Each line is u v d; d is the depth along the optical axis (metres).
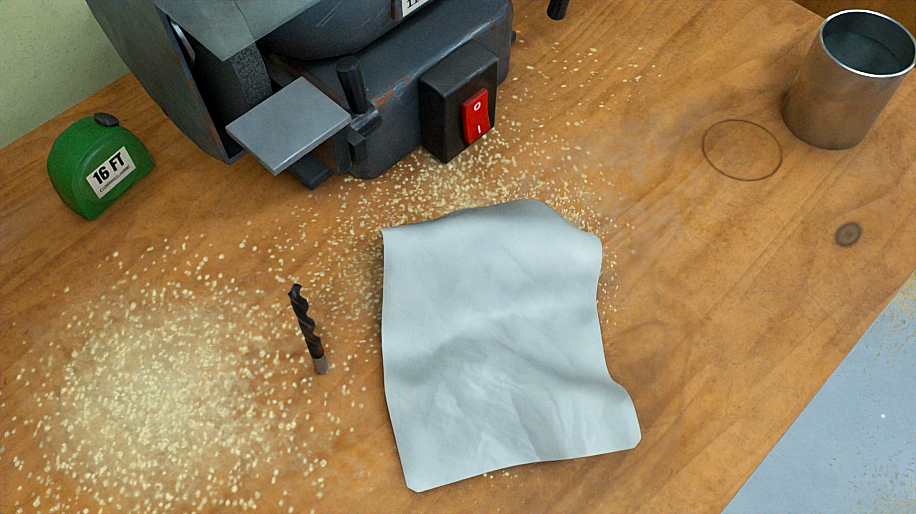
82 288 0.583
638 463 0.515
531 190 0.632
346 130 0.495
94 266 0.593
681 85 0.693
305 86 0.485
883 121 0.671
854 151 0.654
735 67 0.704
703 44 0.720
